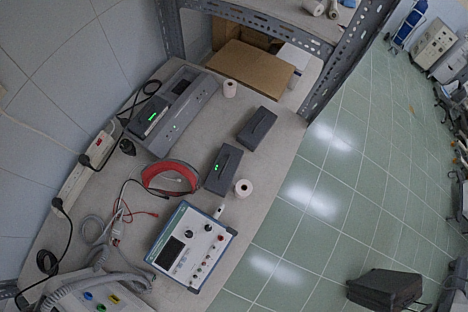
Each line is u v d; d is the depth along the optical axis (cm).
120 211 50.2
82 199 50.5
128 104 64.1
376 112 178.1
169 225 45.1
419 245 118.4
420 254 114.3
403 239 122.9
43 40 28.1
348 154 155.9
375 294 76.2
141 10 50.2
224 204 52.5
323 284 113.2
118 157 56.5
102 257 39.0
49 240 43.8
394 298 62.1
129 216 49.8
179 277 40.8
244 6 41.9
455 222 123.3
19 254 39.9
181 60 72.9
